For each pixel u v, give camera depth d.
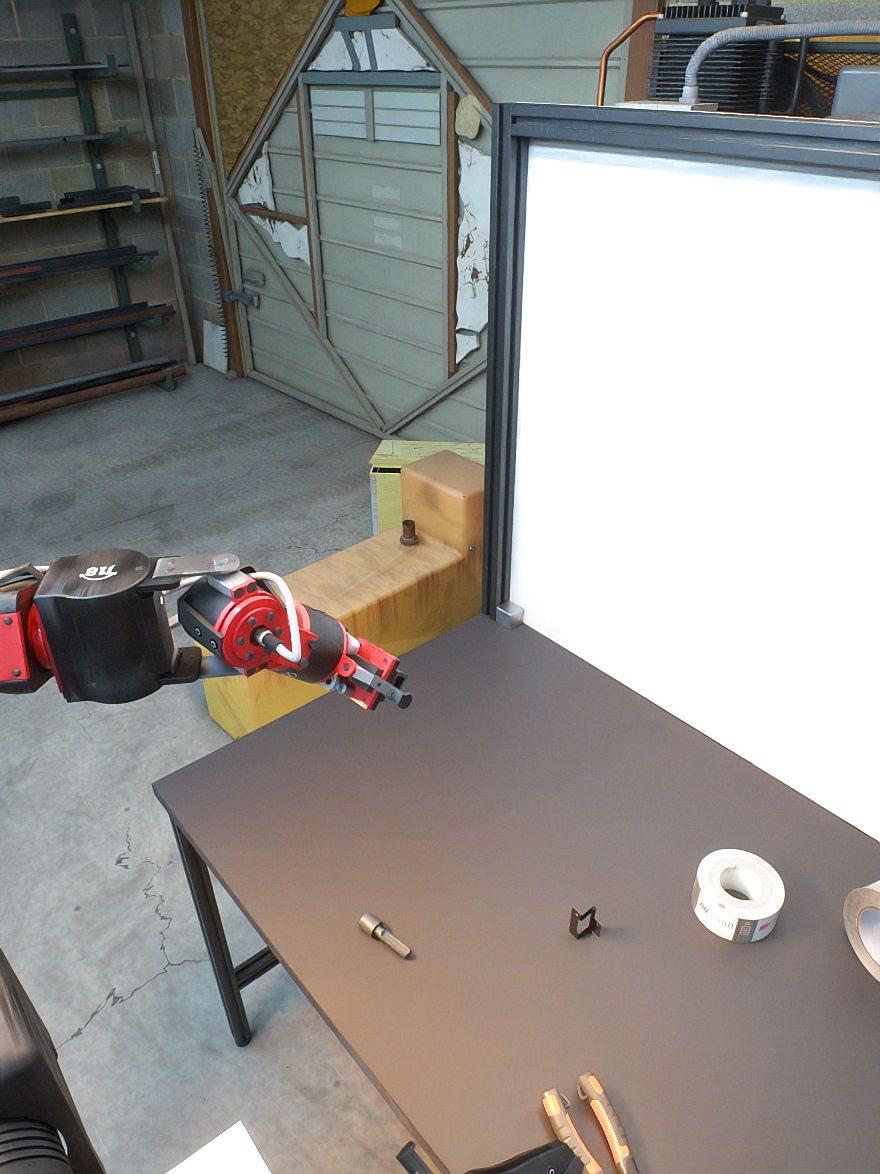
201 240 4.907
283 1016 1.729
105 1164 1.490
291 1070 1.635
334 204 3.905
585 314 1.230
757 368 1.049
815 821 1.198
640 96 2.460
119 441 4.310
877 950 0.994
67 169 4.509
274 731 1.374
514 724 1.381
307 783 1.276
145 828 2.157
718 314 1.063
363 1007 0.974
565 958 1.024
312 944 1.044
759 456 1.093
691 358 1.118
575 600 1.482
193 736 2.447
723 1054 0.920
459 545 2.566
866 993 0.975
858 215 0.889
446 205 3.303
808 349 0.988
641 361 1.183
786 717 1.213
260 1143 1.521
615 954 1.027
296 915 1.080
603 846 1.168
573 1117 0.867
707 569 1.228
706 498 1.183
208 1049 1.671
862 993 0.975
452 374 3.720
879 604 1.036
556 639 1.563
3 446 4.283
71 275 4.751
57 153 4.442
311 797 1.252
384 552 2.592
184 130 4.590
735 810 1.218
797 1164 0.823
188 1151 1.510
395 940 1.034
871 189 0.869
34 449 4.243
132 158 4.709
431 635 2.619
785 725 1.220
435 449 3.300
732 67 1.647
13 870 2.046
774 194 0.951
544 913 1.078
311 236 4.071
